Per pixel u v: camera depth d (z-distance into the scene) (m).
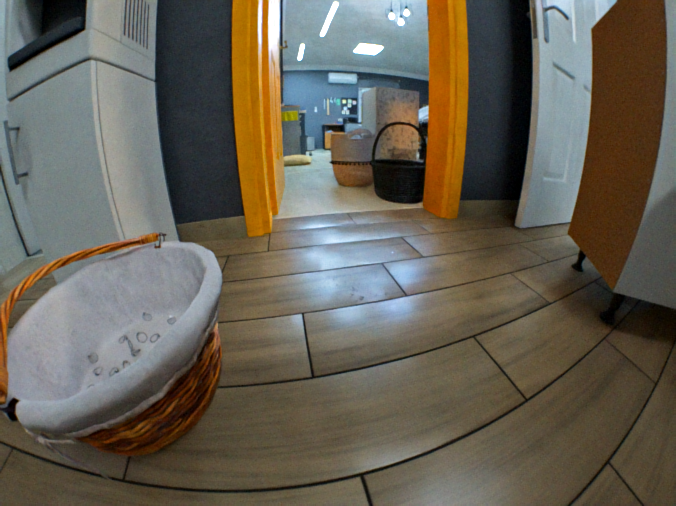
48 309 0.222
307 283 0.604
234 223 0.859
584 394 0.247
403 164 1.548
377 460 0.234
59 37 0.187
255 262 0.705
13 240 0.638
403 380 0.346
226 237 0.873
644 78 0.186
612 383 0.240
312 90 6.461
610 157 0.367
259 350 0.405
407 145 2.296
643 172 0.244
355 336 0.440
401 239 0.844
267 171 1.013
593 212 0.462
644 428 0.145
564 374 0.295
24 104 0.214
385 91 2.015
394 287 0.582
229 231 0.867
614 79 0.290
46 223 0.347
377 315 0.492
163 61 0.550
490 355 0.370
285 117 3.350
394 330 0.450
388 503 0.183
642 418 0.159
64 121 0.281
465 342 0.406
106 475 0.152
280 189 1.326
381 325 0.465
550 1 0.495
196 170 0.751
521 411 0.260
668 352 0.231
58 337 0.228
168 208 0.701
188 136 0.694
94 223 0.398
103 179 0.369
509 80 0.835
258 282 0.608
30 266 0.651
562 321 0.413
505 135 0.957
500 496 0.163
